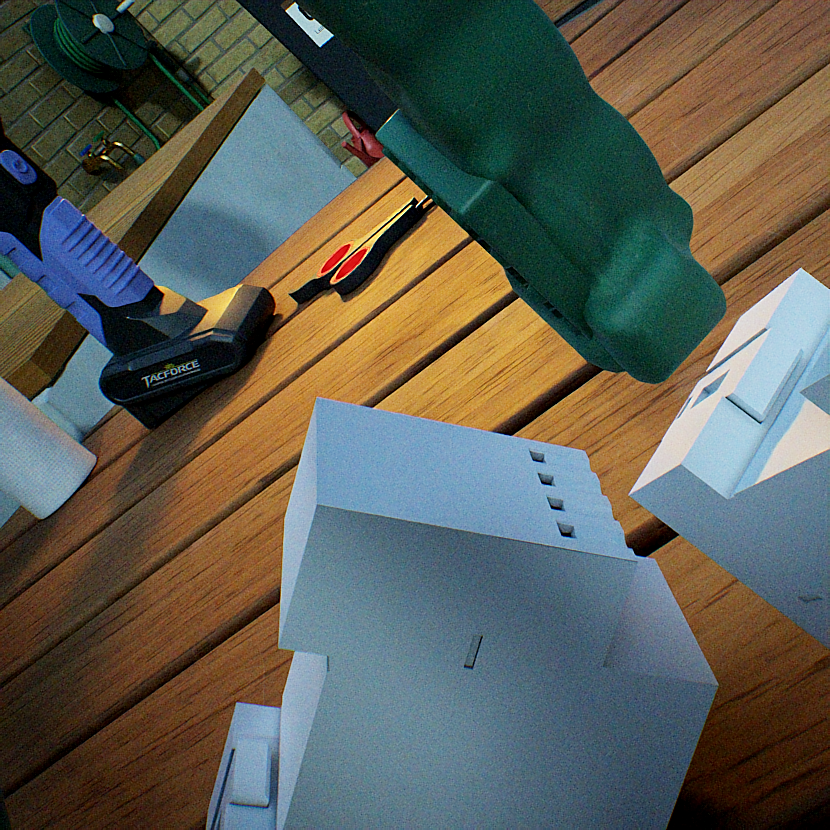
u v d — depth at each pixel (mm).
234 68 4452
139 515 538
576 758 178
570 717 176
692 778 200
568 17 3553
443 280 489
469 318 435
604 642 173
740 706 205
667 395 299
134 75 4199
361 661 167
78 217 606
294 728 184
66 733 406
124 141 3960
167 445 595
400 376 442
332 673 166
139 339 616
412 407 409
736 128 401
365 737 170
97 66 3881
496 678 171
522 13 120
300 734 176
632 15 594
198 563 440
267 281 718
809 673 200
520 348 383
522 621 170
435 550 164
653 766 181
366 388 456
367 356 483
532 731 175
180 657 388
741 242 332
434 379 414
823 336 169
